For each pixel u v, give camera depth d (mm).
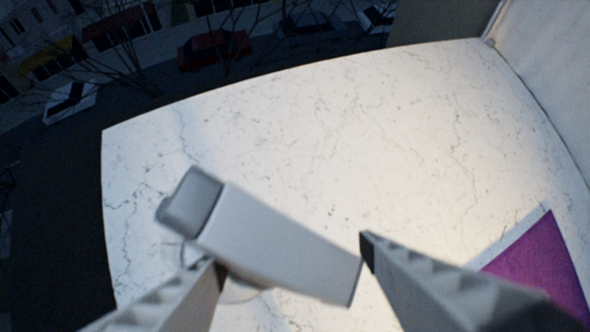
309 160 573
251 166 565
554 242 466
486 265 459
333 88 662
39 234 1219
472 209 521
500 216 511
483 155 583
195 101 643
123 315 56
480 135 609
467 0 911
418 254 82
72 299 1069
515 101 673
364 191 542
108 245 477
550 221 492
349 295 105
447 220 512
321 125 612
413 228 506
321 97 648
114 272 452
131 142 590
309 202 532
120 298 429
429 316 53
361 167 566
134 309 59
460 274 61
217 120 617
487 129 619
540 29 569
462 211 519
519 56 694
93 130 1573
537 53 620
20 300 1002
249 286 123
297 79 674
